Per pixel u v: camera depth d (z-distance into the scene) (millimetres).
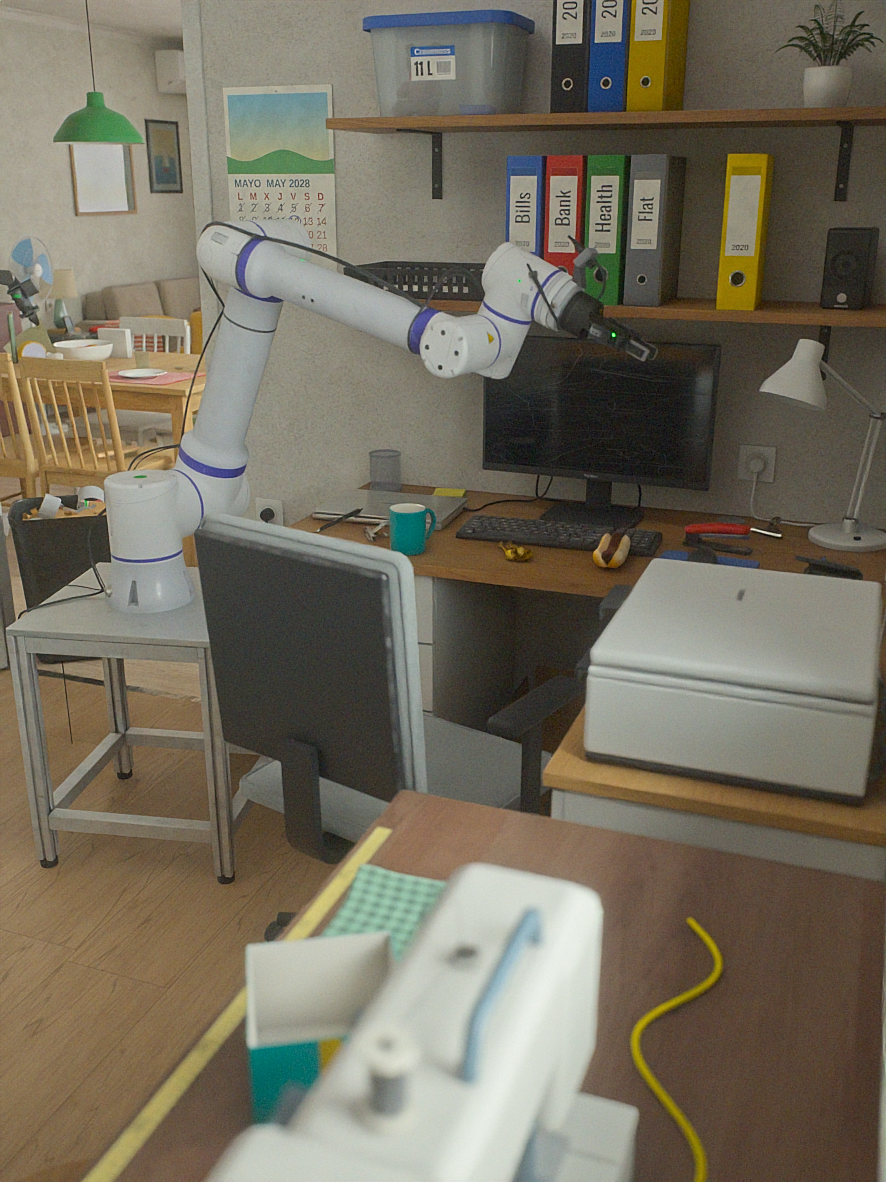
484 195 2731
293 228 2410
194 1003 2220
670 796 1494
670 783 1520
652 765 1539
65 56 7625
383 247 2860
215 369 2520
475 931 743
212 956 2355
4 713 3437
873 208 2446
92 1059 2077
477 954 709
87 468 4440
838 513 2671
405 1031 592
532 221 2465
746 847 1484
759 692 1455
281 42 2789
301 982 1059
